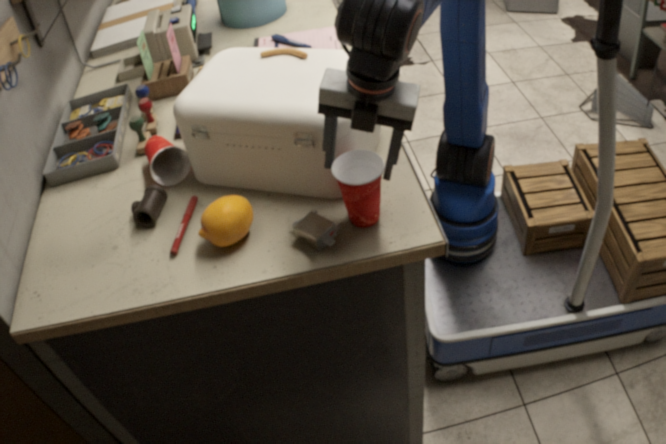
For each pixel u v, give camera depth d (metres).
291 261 0.889
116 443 1.191
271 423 1.222
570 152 2.368
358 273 0.896
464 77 1.204
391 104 0.726
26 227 0.995
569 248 1.652
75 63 1.414
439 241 0.887
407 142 2.512
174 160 1.089
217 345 0.977
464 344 1.515
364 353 1.085
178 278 0.888
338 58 0.974
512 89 2.739
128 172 1.098
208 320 0.923
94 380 0.988
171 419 1.137
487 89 1.318
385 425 1.342
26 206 1.010
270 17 1.491
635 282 1.418
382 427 1.347
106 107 1.254
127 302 0.863
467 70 1.183
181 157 1.065
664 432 1.460
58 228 1.006
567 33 3.132
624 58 2.892
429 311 1.557
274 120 0.886
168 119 1.215
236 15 1.467
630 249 1.400
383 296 0.969
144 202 0.961
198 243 0.938
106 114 1.179
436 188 1.534
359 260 0.881
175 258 0.919
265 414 1.187
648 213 1.465
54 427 1.108
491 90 2.745
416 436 1.431
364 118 0.727
